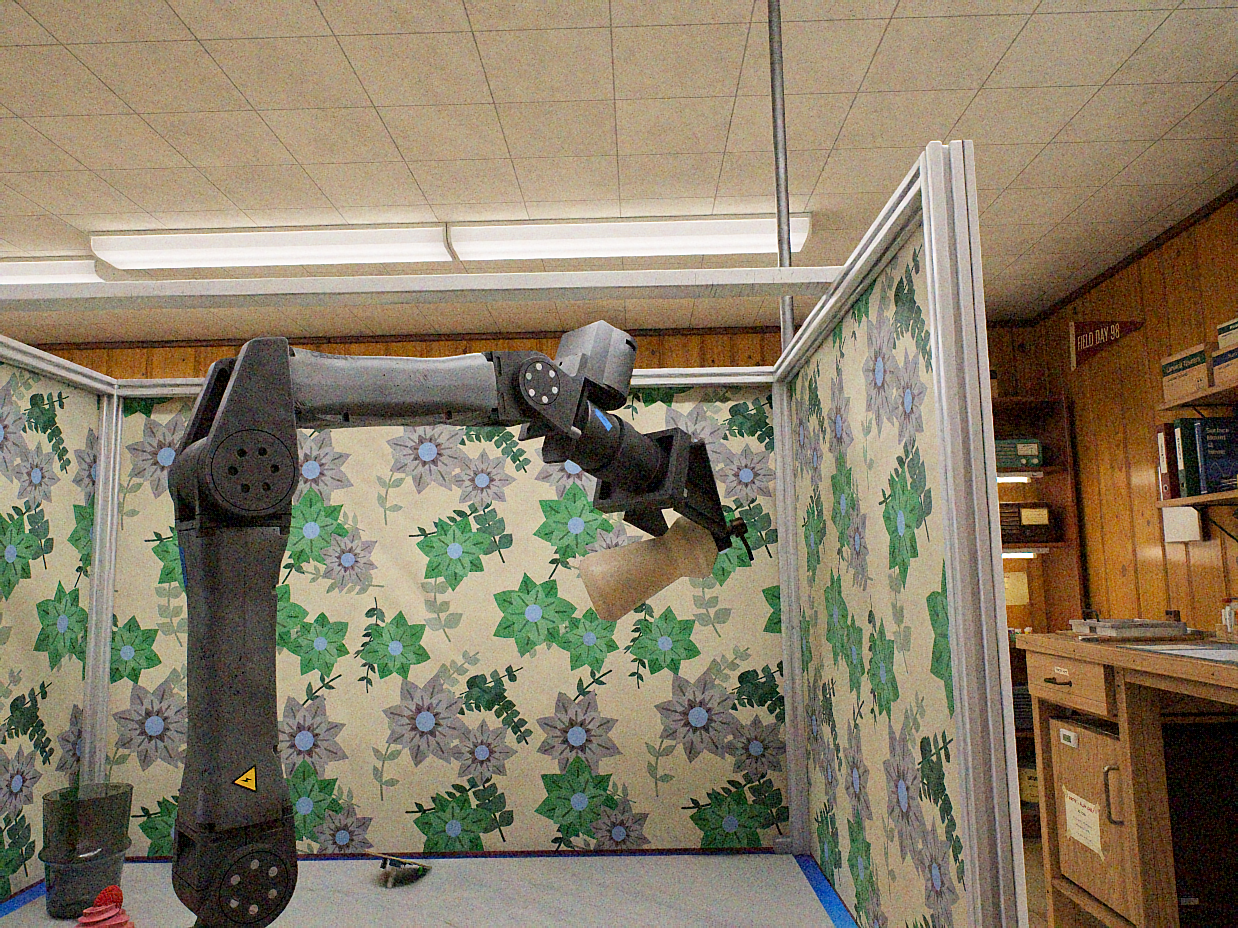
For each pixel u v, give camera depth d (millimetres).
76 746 1060
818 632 975
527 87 2231
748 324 4370
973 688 499
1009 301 4073
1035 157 2657
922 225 614
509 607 1101
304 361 641
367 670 1094
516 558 1109
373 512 1118
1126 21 2005
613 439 823
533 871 994
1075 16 1984
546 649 1094
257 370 605
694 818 1068
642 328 4407
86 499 1088
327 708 1089
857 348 790
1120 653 2298
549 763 1078
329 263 3226
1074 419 3998
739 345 4414
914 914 660
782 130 1526
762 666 1089
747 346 4412
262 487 604
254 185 2751
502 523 1114
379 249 3099
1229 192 2888
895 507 688
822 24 1996
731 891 920
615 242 3074
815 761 1003
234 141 2476
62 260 3306
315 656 1097
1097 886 2558
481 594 1104
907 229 626
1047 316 4199
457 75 2172
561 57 2105
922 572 628
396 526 1115
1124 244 3383
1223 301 2973
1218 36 2068
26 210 2904
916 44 2078
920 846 643
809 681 1028
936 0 1920
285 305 837
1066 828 2738
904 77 2216
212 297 810
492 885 950
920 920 647
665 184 2796
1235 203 2904
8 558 949
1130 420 3546
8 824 941
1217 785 2389
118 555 1115
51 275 3319
